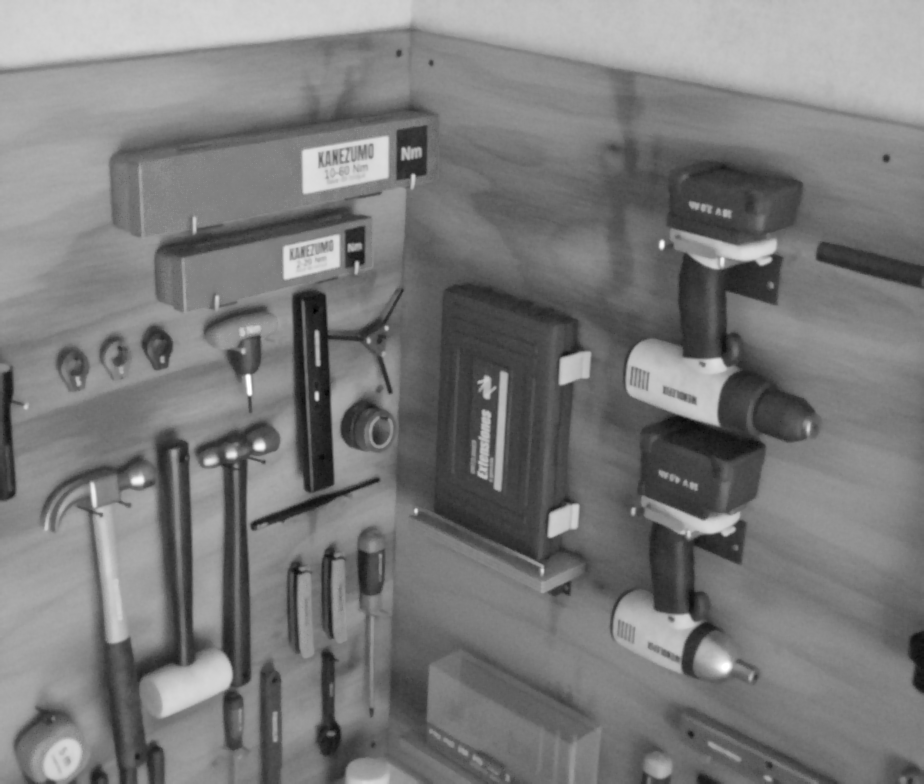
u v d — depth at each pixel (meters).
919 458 1.417
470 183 1.744
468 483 1.777
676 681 1.690
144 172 1.483
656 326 1.600
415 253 1.834
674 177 1.450
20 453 1.533
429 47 1.743
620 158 1.585
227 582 1.762
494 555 1.746
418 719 2.027
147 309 1.597
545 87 1.635
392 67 1.753
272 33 1.639
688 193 1.443
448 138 1.753
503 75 1.673
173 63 1.537
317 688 1.952
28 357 1.509
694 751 1.694
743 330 1.524
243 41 1.615
